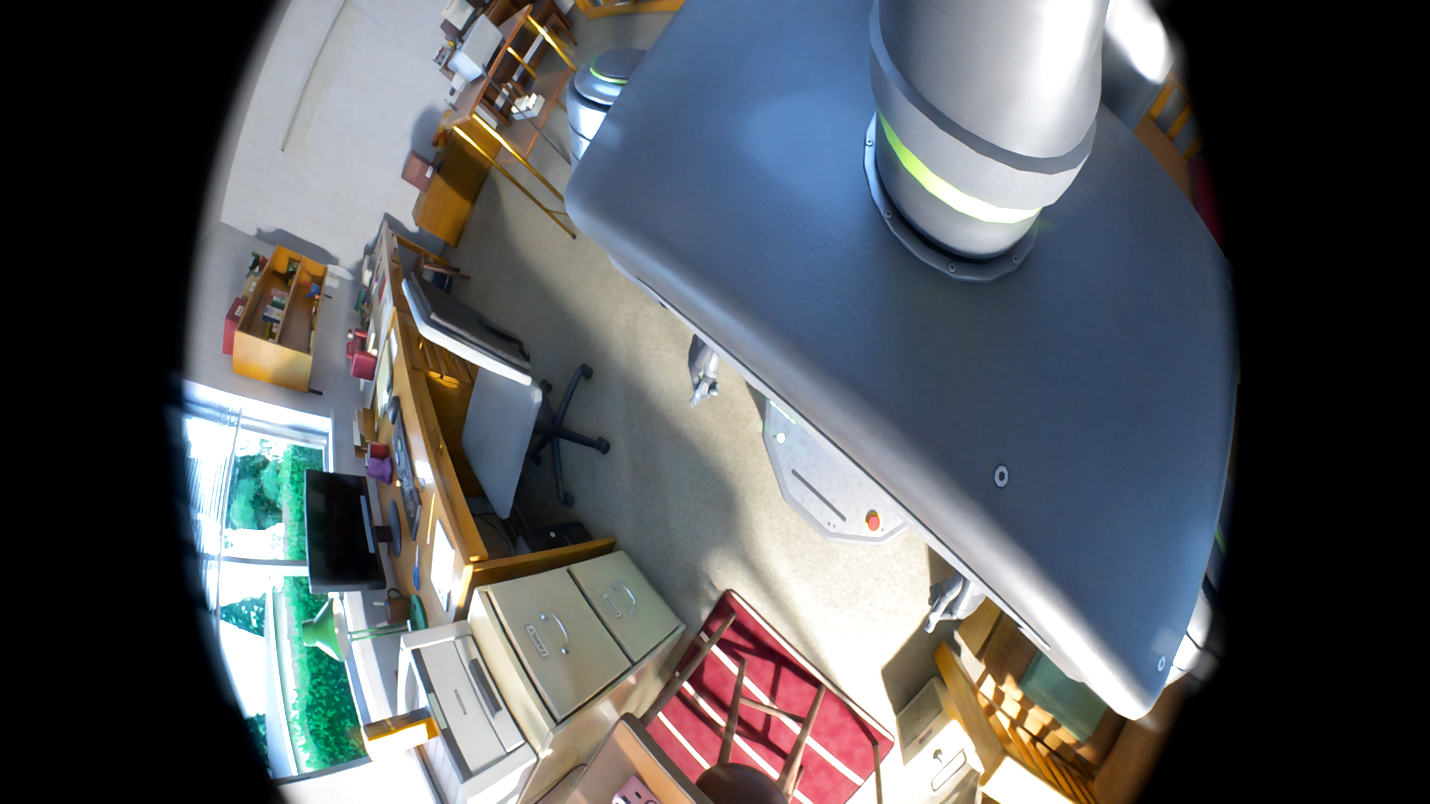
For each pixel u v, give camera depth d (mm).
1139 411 50
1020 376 73
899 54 52
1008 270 76
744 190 116
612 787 488
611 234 143
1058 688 371
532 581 846
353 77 1233
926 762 601
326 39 855
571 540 1298
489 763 456
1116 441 54
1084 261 64
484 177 2448
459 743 439
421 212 2069
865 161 98
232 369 486
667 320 1419
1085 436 61
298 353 865
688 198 126
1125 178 54
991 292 79
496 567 805
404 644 494
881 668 915
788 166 111
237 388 507
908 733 718
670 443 1335
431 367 1213
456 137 2063
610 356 1515
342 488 786
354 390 1333
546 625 762
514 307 1900
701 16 143
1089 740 298
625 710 1058
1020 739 468
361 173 1666
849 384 94
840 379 96
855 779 856
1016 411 72
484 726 514
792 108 114
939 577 891
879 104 68
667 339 1406
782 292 106
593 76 208
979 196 57
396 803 386
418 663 492
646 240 132
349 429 1148
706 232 120
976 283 81
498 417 1108
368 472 895
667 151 134
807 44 115
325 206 1461
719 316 117
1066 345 66
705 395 783
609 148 150
